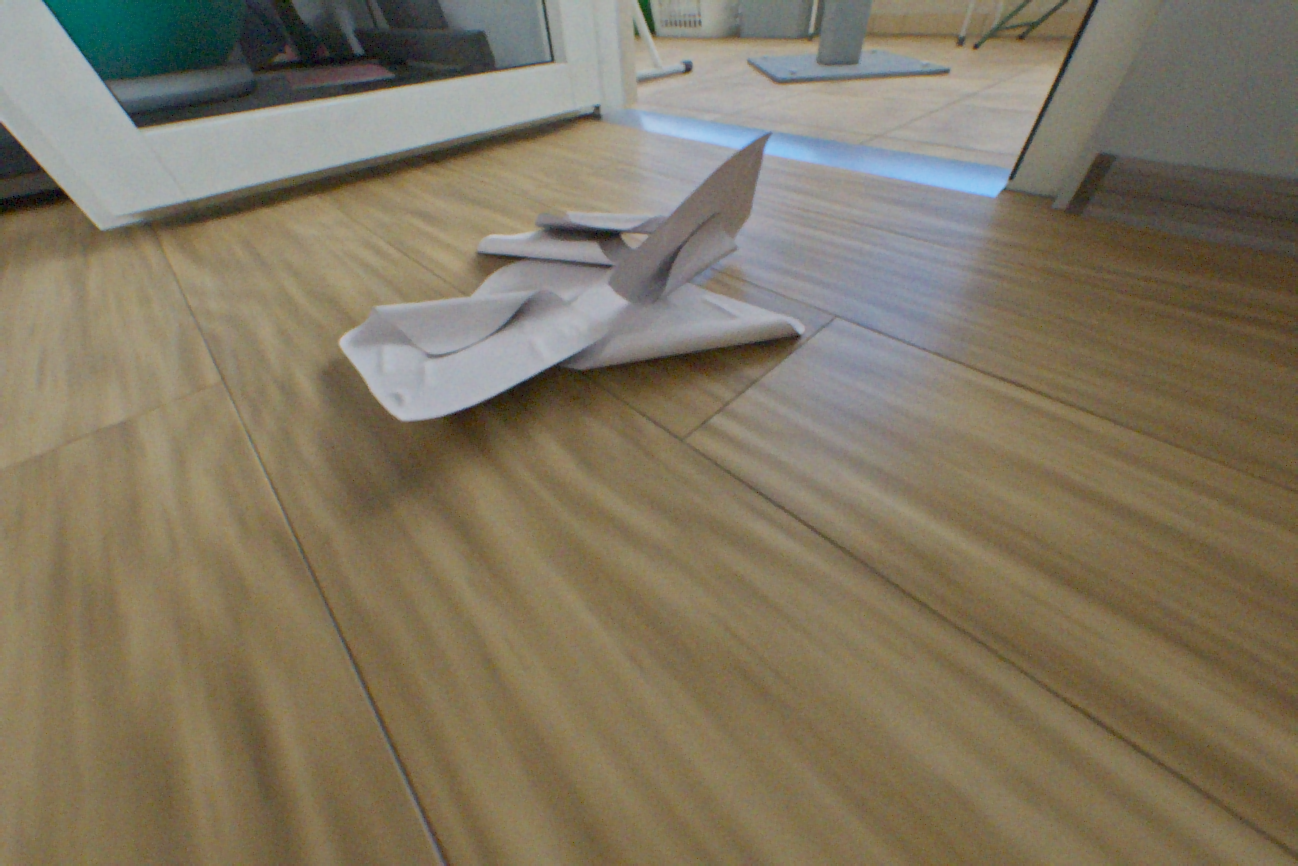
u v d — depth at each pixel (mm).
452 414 304
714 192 325
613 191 623
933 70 1191
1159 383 298
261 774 166
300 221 587
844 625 195
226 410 316
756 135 792
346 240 534
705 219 360
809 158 692
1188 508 230
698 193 303
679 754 165
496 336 330
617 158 742
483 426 294
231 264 497
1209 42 391
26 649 202
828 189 594
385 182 697
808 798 155
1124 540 219
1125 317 354
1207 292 376
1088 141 472
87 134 482
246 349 372
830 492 246
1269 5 364
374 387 291
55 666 196
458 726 174
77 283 478
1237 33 380
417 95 679
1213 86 402
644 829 151
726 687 180
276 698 184
